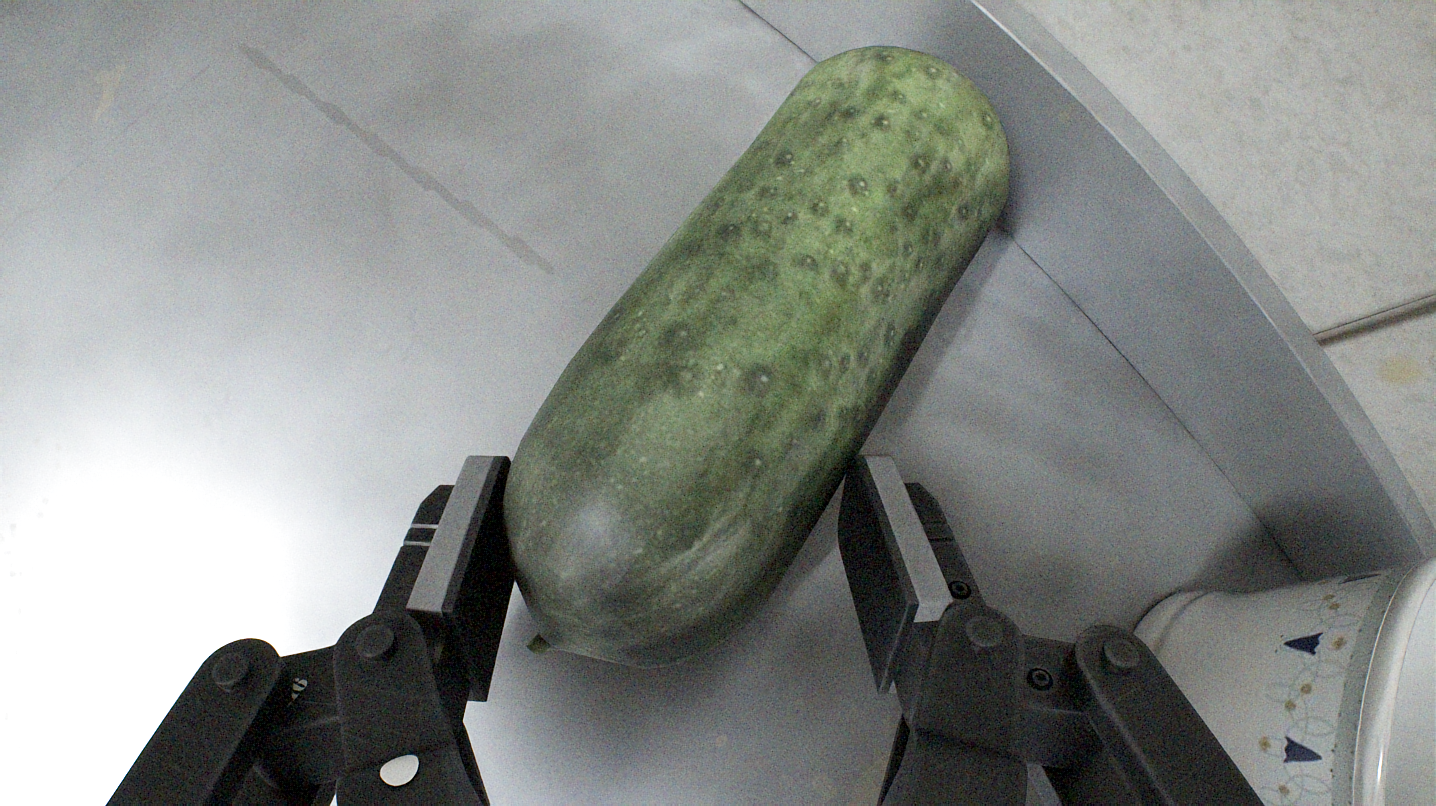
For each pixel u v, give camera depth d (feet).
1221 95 0.392
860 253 0.347
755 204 0.359
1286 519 0.585
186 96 0.418
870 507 0.342
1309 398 0.469
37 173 0.370
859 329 0.345
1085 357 0.588
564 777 0.398
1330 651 0.331
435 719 0.211
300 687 0.228
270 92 0.439
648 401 0.309
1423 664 0.385
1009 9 0.438
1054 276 0.590
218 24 0.436
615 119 0.512
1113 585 0.544
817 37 0.553
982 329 0.560
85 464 0.349
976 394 0.544
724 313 0.328
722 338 0.323
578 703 0.412
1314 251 0.421
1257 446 0.551
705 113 0.535
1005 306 0.573
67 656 0.318
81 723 0.311
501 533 0.345
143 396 0.371
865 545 0.349
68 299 0.364
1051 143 0.483
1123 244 0.506
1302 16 0.312
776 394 0.321
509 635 0.411
